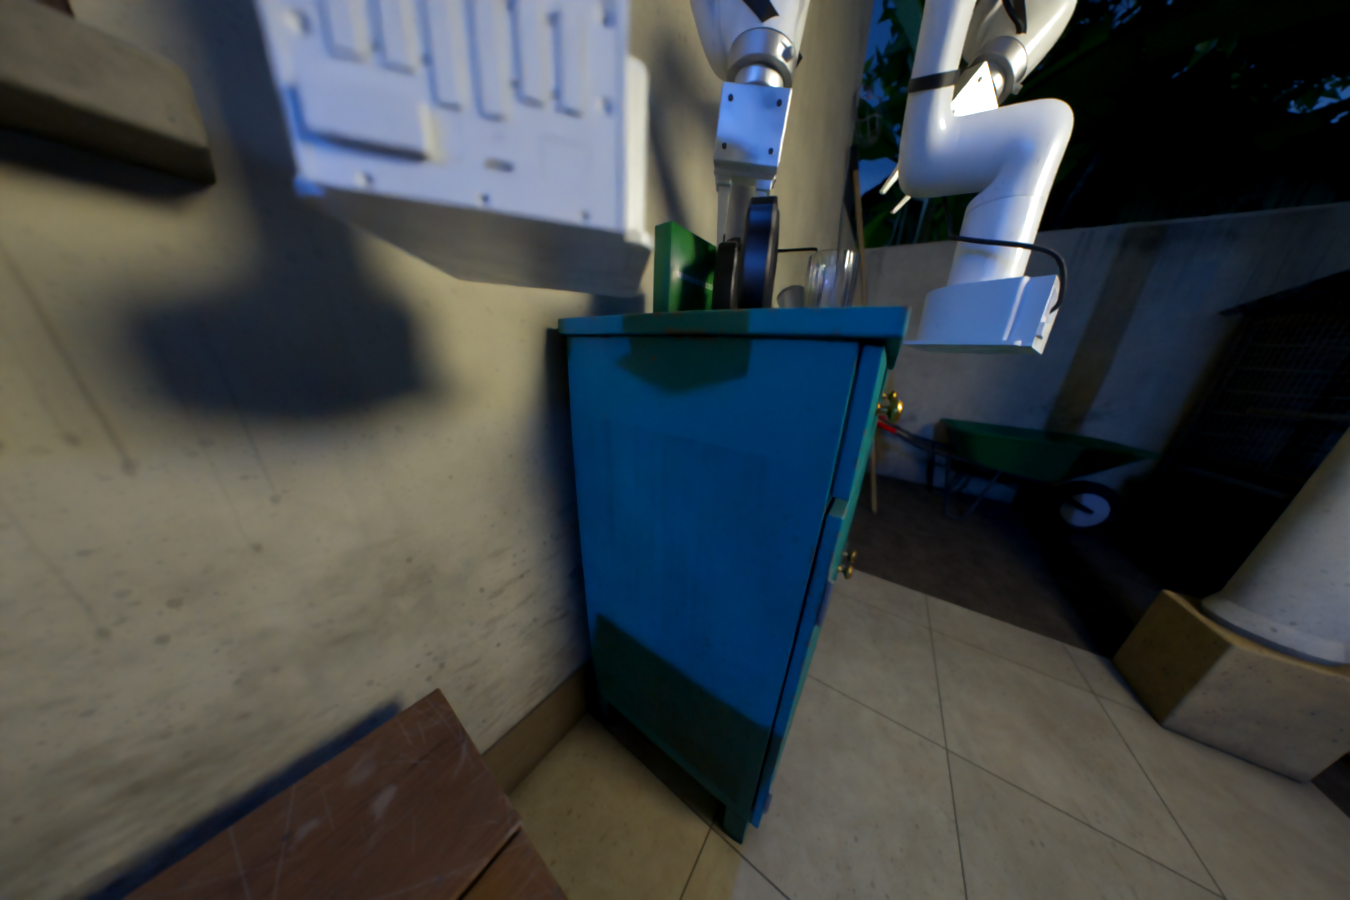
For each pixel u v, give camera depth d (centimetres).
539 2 8.8
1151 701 71.3
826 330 22.5
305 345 23.7
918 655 85.8
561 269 17.3
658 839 48.1
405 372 29.6
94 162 15.6
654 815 50.9
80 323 16.3
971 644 90.1
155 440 19.0
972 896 43.4
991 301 33.3
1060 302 31.4
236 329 20.8
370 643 31.5
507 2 8.8
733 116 31.2
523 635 48.6
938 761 60.7
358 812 21.1
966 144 32.8
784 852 47.5
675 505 37.1
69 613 17.6
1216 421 144.2
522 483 43.2
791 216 104.0
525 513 44.6
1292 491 121.5
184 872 17.6
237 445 21.9
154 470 19.2
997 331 33.2
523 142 9.9
